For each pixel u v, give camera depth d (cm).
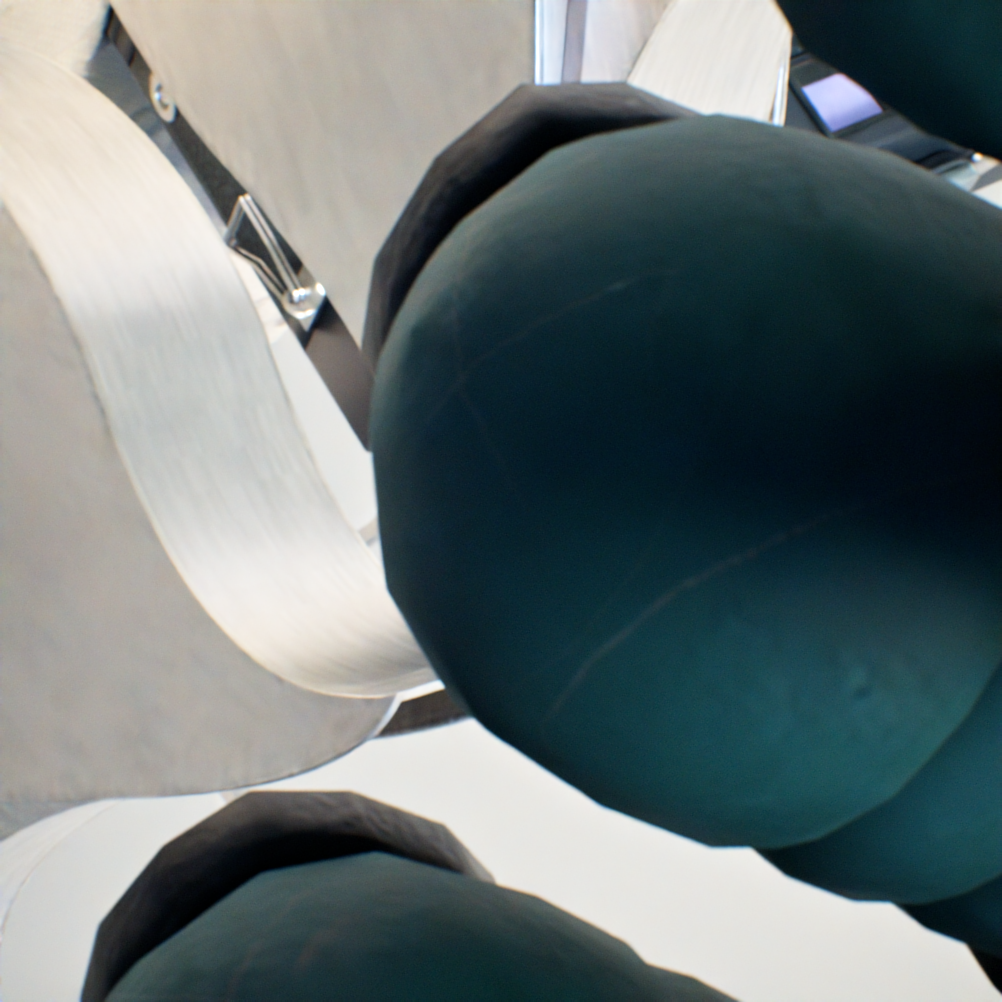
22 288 28.8
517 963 5.7
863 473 5.1
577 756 5.5
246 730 27.8
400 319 5.7
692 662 5.2
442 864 6.3
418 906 5.8
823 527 5.1
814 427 5.1
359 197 24.2
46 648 29.3
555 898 60.9
